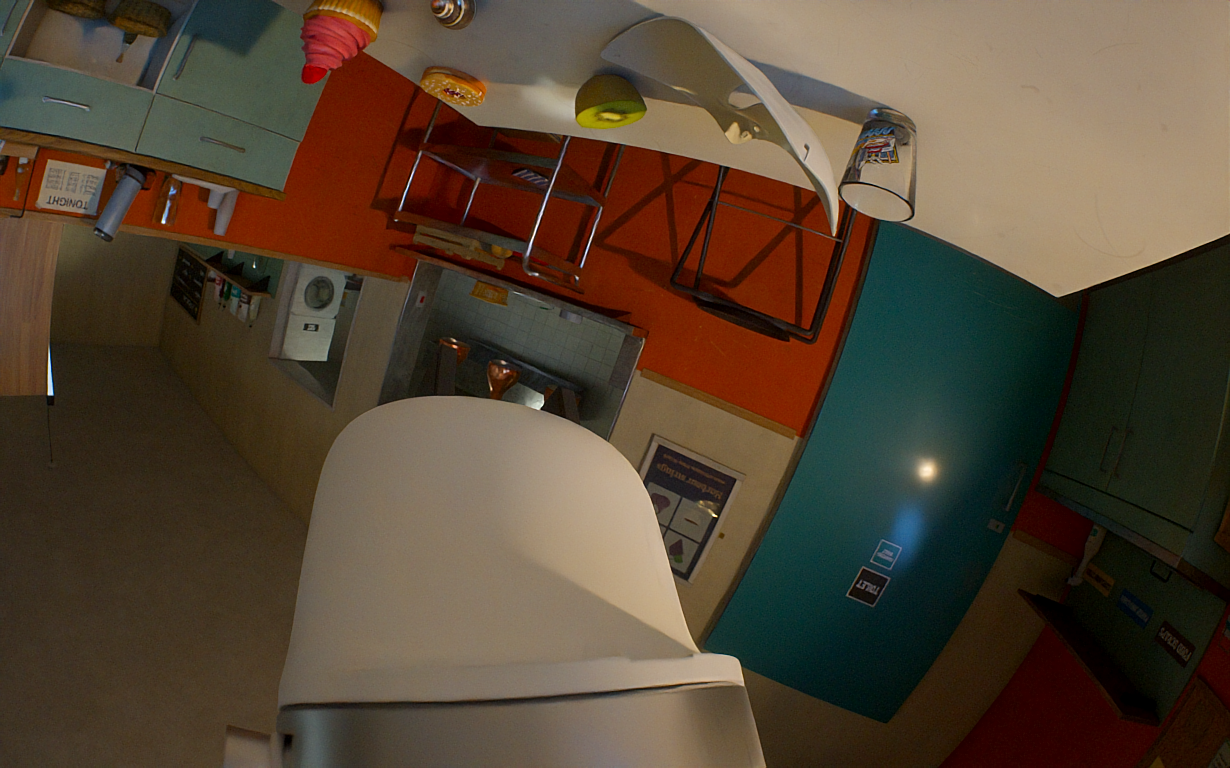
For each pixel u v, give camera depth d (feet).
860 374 5.191
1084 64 0.254
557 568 0.213
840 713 5.179
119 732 3.180
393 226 8.042
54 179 2.847
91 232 11.421
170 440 10.574
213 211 5.055
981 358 4.435
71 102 2.018
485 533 0.213
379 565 0.193
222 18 2.987
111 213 3.005
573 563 0.219
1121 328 2.725
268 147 4.238
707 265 6.219
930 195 0.922
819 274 5.554
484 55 1.139
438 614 0.177
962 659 4.400
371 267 7.985
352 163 6.732
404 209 8.094
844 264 5.399
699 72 0.873
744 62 0.680
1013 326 4.198
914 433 4.863
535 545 0.217
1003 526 4.191
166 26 2.775
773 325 4.804
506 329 23.167
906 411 4.917
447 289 24.827
